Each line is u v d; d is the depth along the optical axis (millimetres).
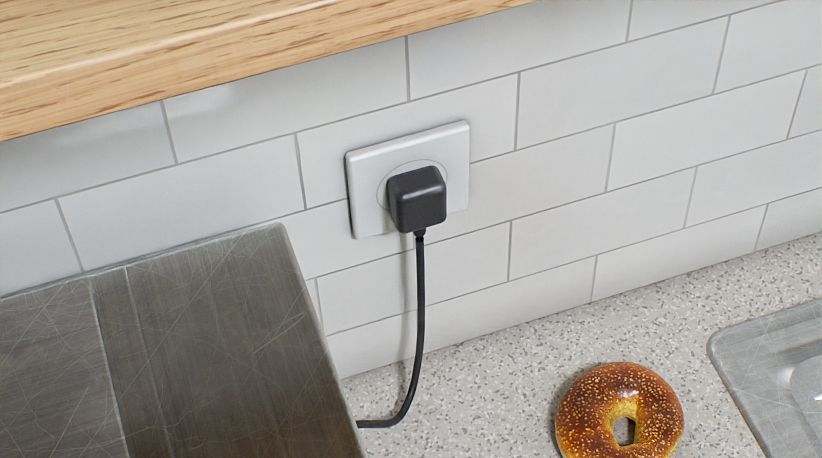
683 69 890
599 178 952
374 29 457
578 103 881
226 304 751
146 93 444
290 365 724
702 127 947
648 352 1046
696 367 1036
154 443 697
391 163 849
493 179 912
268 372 722
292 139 815
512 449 997
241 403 711
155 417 707
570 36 829
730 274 1091
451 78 821
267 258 771
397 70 800
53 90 430
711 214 1038
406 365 1047
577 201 965
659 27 850
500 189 923
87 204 799
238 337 737
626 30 842
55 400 716
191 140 787
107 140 765
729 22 869
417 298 949
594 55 850
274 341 735
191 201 827
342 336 995
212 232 856
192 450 694
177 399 713
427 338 1036
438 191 848
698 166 982
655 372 1009
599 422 979
